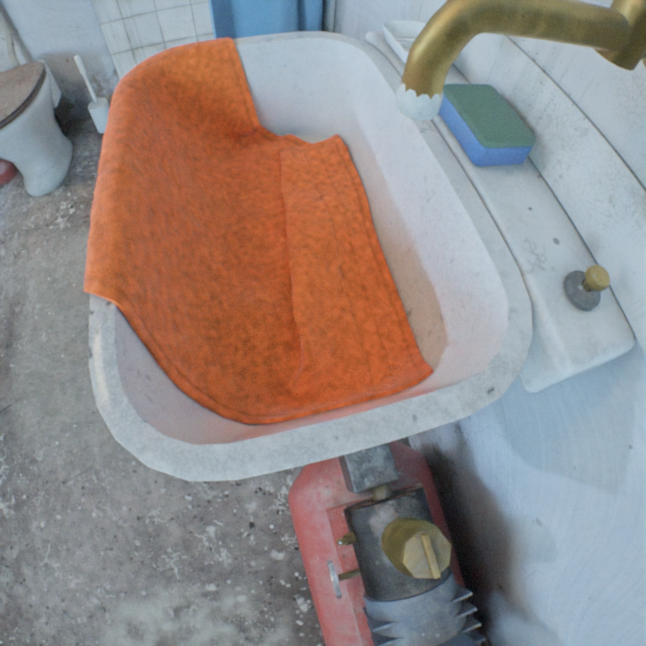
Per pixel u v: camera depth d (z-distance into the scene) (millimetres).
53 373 1012
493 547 580
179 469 201
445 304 340
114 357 228
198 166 443
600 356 249
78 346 1057
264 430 257
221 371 346
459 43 141
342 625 553
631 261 249
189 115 436
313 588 626
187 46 392
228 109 463
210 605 777
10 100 951
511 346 247
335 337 387
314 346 368
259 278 409
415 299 387
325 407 317
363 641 492
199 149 453
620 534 293
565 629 378
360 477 532
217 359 349
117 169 295
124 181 294
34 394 977
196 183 428
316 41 425
